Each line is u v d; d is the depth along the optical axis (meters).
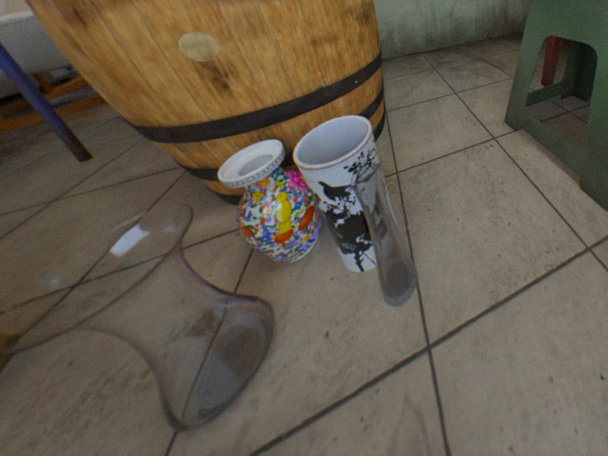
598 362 0.288
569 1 0.479
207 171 0.469
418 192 0.542
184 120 0.395
